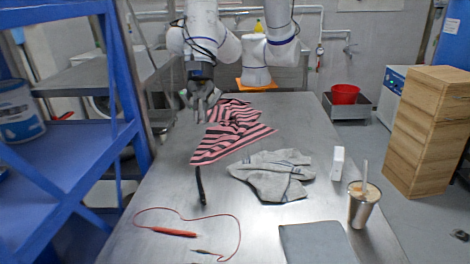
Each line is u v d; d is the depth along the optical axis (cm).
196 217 66.0
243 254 56.1
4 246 36.8
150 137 92.6
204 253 53.2
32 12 42.7
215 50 74.2
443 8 242.4
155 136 125.8
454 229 153.3
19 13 40.1
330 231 57.8
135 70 81.7
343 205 67.7
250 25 270.5
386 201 177.5
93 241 90.3
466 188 184.4
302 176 76.5
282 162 79.9
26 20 41.5
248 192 73.7
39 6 44.2
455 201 173.7
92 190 199.2
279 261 54.3
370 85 297.9
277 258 54.9
